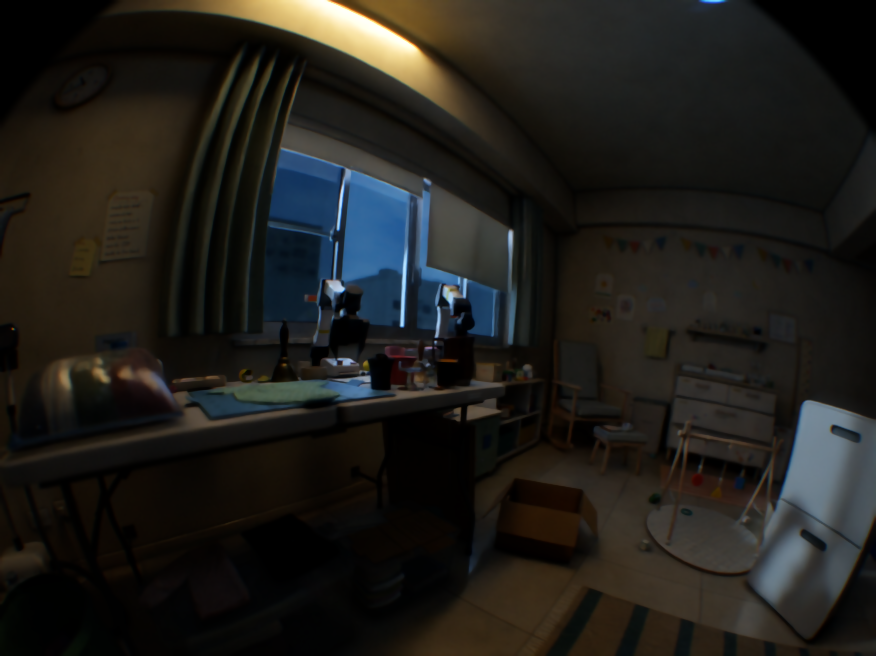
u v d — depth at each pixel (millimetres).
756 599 780
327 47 782
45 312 531
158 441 421
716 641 668
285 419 612
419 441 1529
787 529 728
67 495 338
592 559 1304
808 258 1445
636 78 1023
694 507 1660
